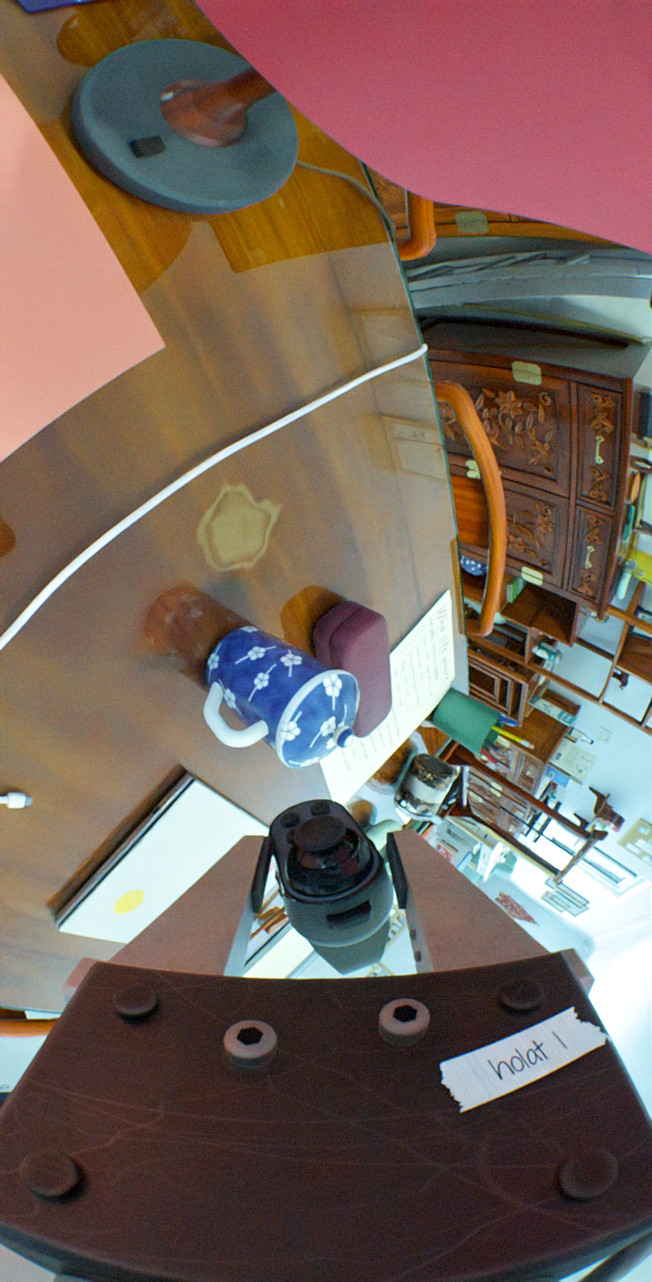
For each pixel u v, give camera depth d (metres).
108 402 0.267
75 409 0.256
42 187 0.154
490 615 0.847
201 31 0.103
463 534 0.790
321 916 0.119
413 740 0.823
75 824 0.411
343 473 0.426
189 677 0.422
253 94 0.123
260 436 0.338
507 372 1.024
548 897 5.238
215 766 0.501
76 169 0.160
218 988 0.056
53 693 0.341
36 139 0.128
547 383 0.956
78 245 0.191
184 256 0.237
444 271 1.079
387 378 0.401
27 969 0.454
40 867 0.405
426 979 0.053
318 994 0.054
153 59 0.104
